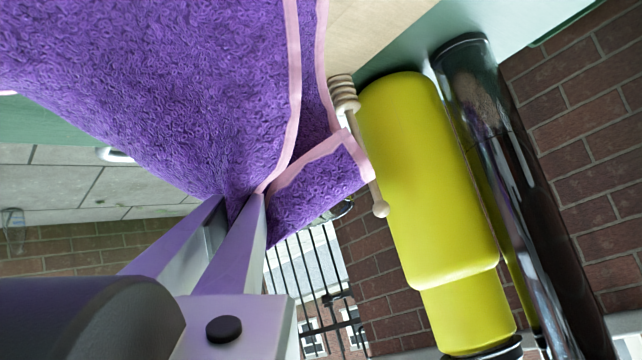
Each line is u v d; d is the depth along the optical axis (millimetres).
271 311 79
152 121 178
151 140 182
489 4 290
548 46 1088
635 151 967
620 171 990
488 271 306
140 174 1717
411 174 311
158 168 190
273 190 195
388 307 1504
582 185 1048
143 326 59
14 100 242
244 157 173
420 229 305
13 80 168
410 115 319
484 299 296
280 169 185
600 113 1013
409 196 311
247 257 130
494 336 290
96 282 54
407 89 324
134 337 56
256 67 170
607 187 1010
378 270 1528
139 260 128
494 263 309
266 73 171
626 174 982
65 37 163
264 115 173
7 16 154
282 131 178
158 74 172
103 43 167
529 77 1125
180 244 139
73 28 163
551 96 1089
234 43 168
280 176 192
